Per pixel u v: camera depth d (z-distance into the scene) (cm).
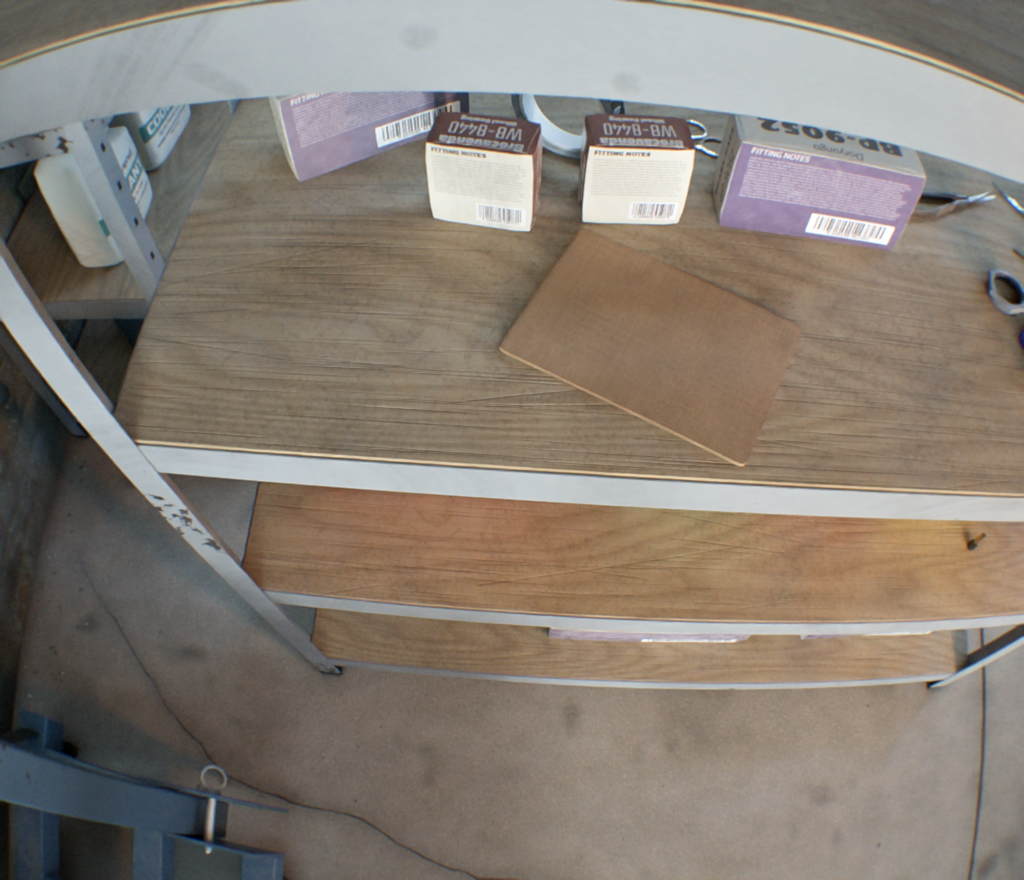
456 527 96.3
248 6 24.6
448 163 62.6
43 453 147.3
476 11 25.0
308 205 70.4
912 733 127.9
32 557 143.0
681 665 125.1
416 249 67.5
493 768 128.7
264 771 127.6
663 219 68.2
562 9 24.7
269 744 130.0
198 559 146.5
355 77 28.0
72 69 26.2
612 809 124.9
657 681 124.4
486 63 27.2
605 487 58.8
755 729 130.7
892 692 132.3
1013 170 27.0
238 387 61.2
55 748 113.4
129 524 149.7
